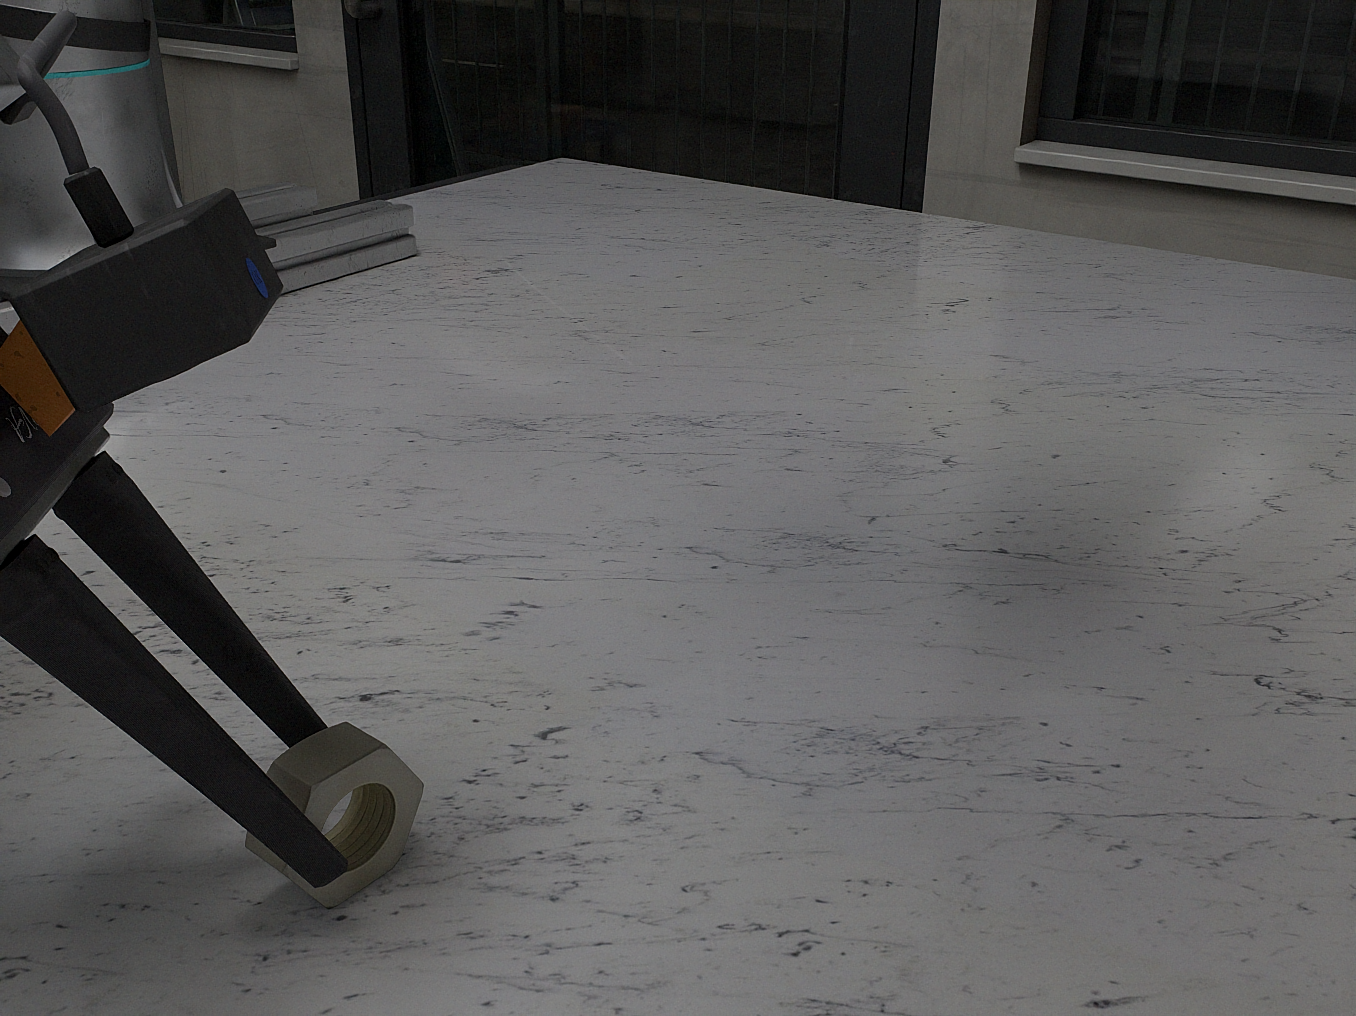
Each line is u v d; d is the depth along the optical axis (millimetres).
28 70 310
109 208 319
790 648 534
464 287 991
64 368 313
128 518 386
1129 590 581
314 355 849
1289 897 407
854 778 458
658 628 547
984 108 1619
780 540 621
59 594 323
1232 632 549
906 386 809
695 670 519
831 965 379
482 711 492
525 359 847
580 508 650
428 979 373
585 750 471
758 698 502
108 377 315
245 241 354
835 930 392
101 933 388
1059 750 474
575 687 507
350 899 402
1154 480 687
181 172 2564
